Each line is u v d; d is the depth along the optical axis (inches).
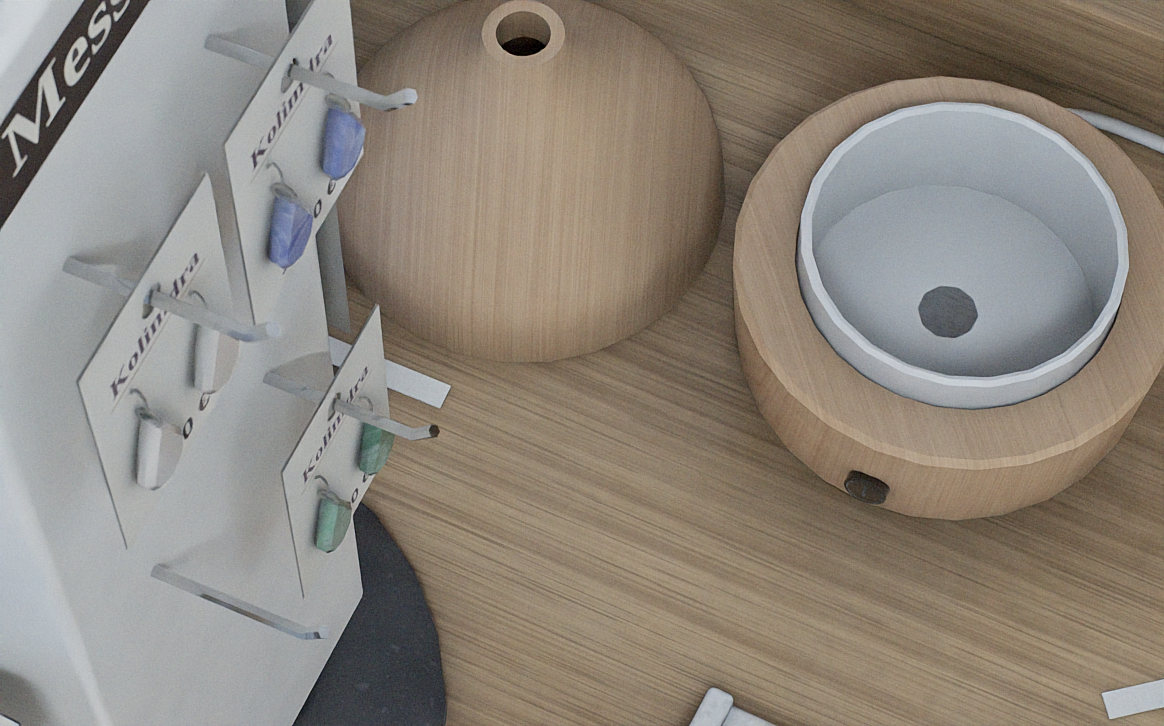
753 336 31.92
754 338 31.91
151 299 19.57
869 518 33.55
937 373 31.11
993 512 32.49
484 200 33.35
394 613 32.38
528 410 34.17
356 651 32.14
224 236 22.72
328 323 28.09
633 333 34.63
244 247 21.14
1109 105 36.35
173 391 20.88
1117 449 34.01
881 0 36.63
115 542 23.08
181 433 20.83
